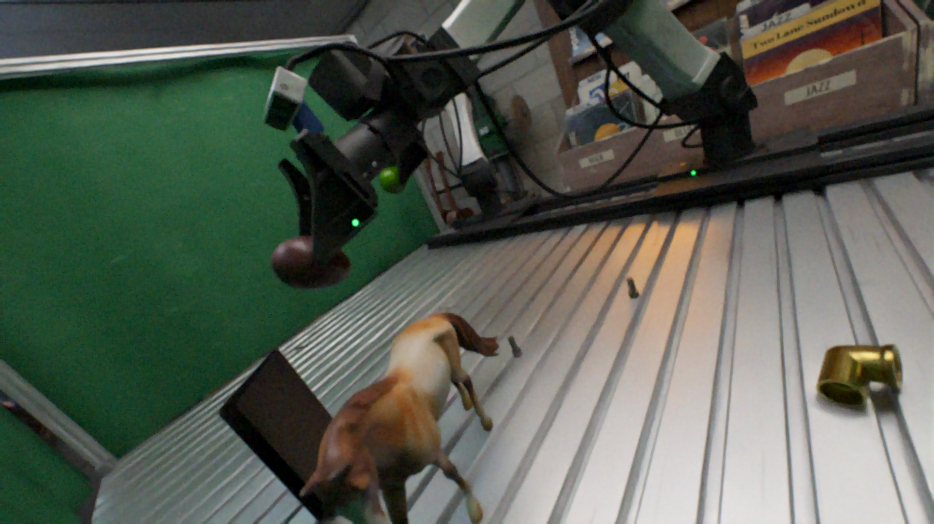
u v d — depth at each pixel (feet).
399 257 3.515
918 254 0.898
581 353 1.124
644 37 1.393
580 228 2.111
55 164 1.866
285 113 1.056
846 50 3.356
